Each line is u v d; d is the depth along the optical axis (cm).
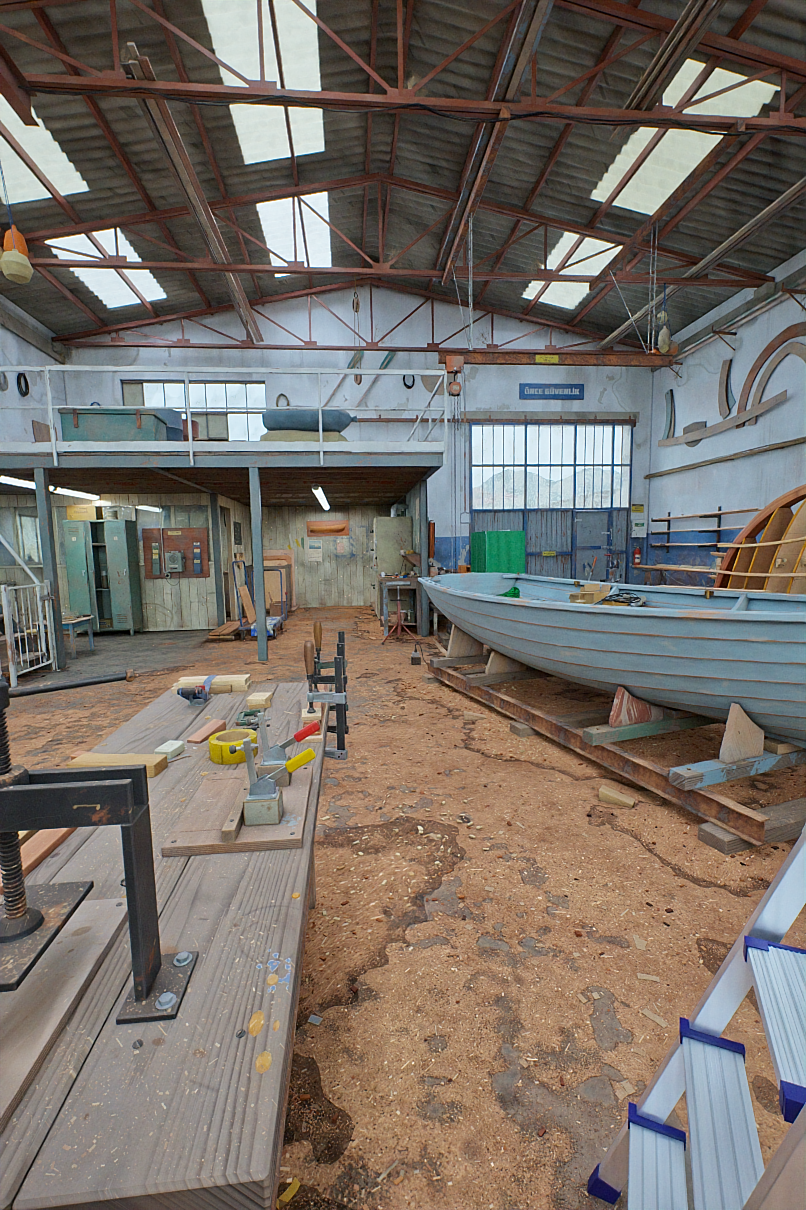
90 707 455.3
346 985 160.8
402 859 224.3
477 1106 125.4
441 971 165.5
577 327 1216.8
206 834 90.2
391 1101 126.9
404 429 1205.6
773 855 220.0
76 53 557.8
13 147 632.0
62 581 859.8
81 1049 53.6
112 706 457.0
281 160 768.5
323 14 570.3
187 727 152.1
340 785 296.6
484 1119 122.6
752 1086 128.9
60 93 481.1
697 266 839.0
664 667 269.1
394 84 675.7
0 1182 42.3
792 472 864.8
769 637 221.0
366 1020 148.8
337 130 737.4
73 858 87.1
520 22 442.0
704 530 1033.8
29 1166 43.8
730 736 251.3
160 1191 41.9
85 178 719.3
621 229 862.8
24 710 450.0
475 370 1205.8
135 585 851.8
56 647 602.9
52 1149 44.6
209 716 159.8
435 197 834.8
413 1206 106.6
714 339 1018.2
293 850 88.3
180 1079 50.3
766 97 603.6
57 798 54.9
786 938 176.6
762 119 546.2
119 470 625.1
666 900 196.4
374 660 624.1
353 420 630.6
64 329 1091.8
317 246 1000.2
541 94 649.5
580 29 570.3
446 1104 126.0
